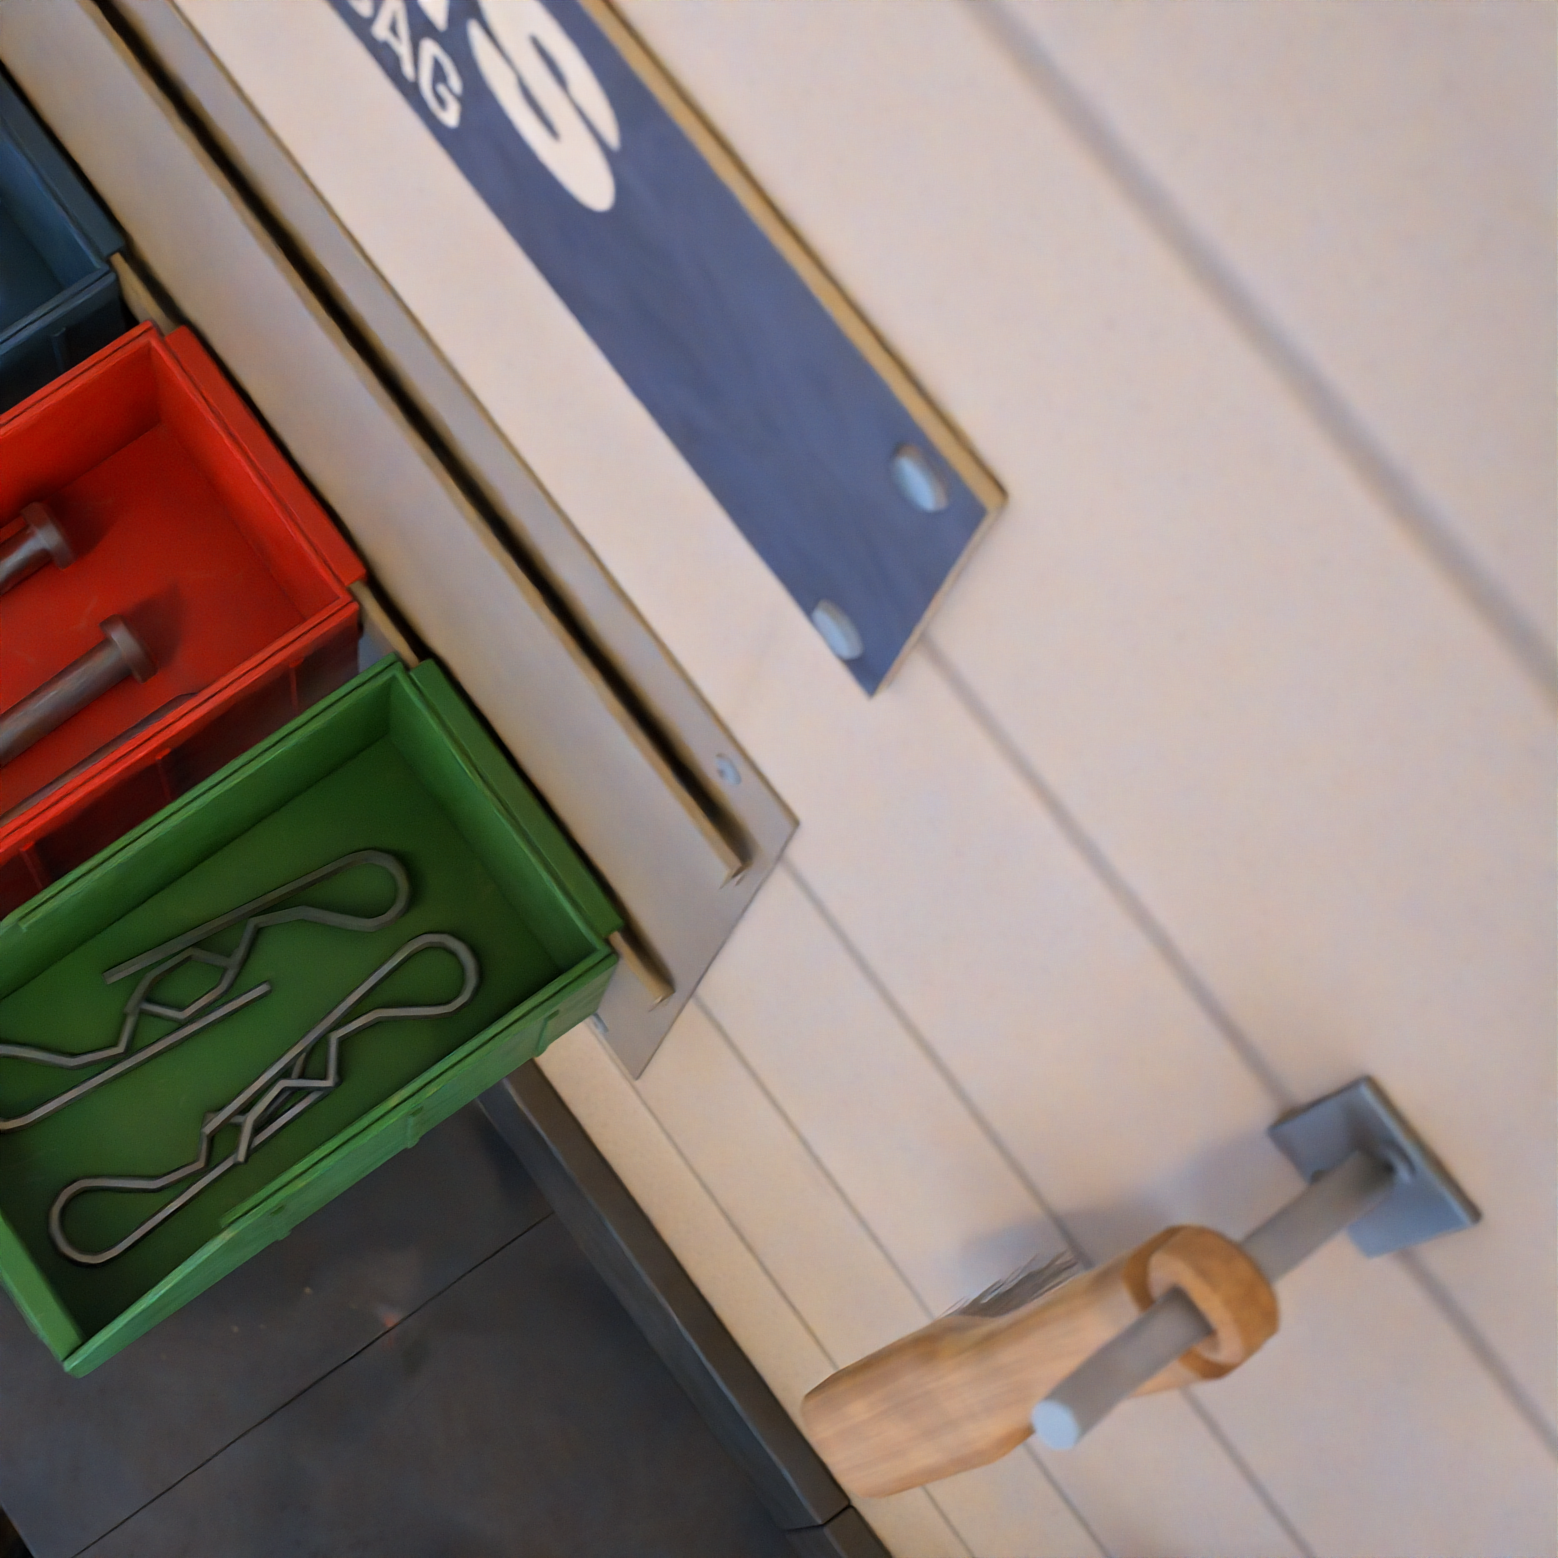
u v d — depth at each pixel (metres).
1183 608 0.422
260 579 0.923
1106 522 0.427
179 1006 0.888
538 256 0.564
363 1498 1.154
